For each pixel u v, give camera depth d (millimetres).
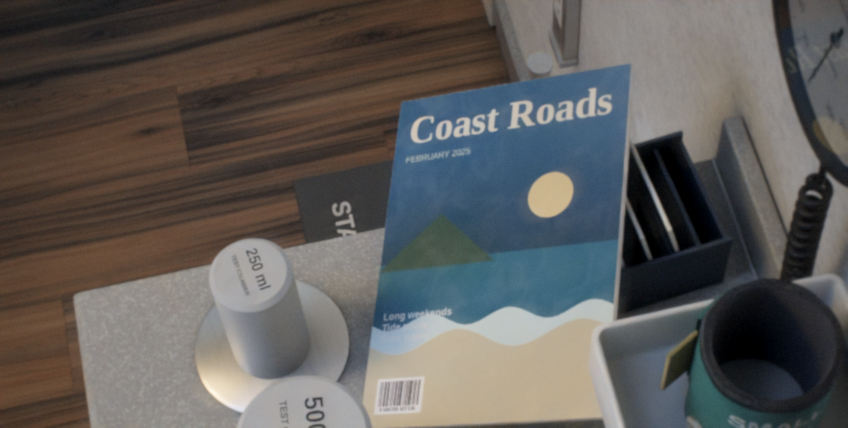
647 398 915
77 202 2423
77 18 2591
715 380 822
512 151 1255
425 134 1309
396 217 1295
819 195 1141
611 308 1157
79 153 2465
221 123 2474
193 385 1273
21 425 2253
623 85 1220
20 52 2566
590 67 1883
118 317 1306
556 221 1210
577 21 1881
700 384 850
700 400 858
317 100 2483
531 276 1204
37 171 2455
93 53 2555
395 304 1264
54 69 2545
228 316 1183
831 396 908
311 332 1282
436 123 1307
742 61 1260
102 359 1289
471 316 1221
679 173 1304
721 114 1358
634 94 1680
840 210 1101
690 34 1400
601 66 1818
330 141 2446
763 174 1271
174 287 1316
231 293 1168
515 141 1257
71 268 2369
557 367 1164
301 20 2558
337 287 1306
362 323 1289
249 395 1259
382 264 1285
